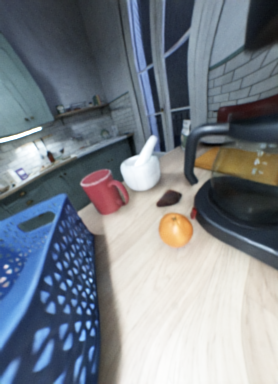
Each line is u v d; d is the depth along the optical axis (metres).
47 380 0.059
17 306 0.139
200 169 0.358
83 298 0.109
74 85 1.520
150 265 0.163
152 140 0.300
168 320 0.103
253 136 0.089
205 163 0.355
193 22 0.795
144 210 0.266
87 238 0.197
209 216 0.165
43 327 0.060
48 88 1.317
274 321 0.089
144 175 0.282
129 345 0.094
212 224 0.156
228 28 0.706
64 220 0.144
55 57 1.273
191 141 0.143
